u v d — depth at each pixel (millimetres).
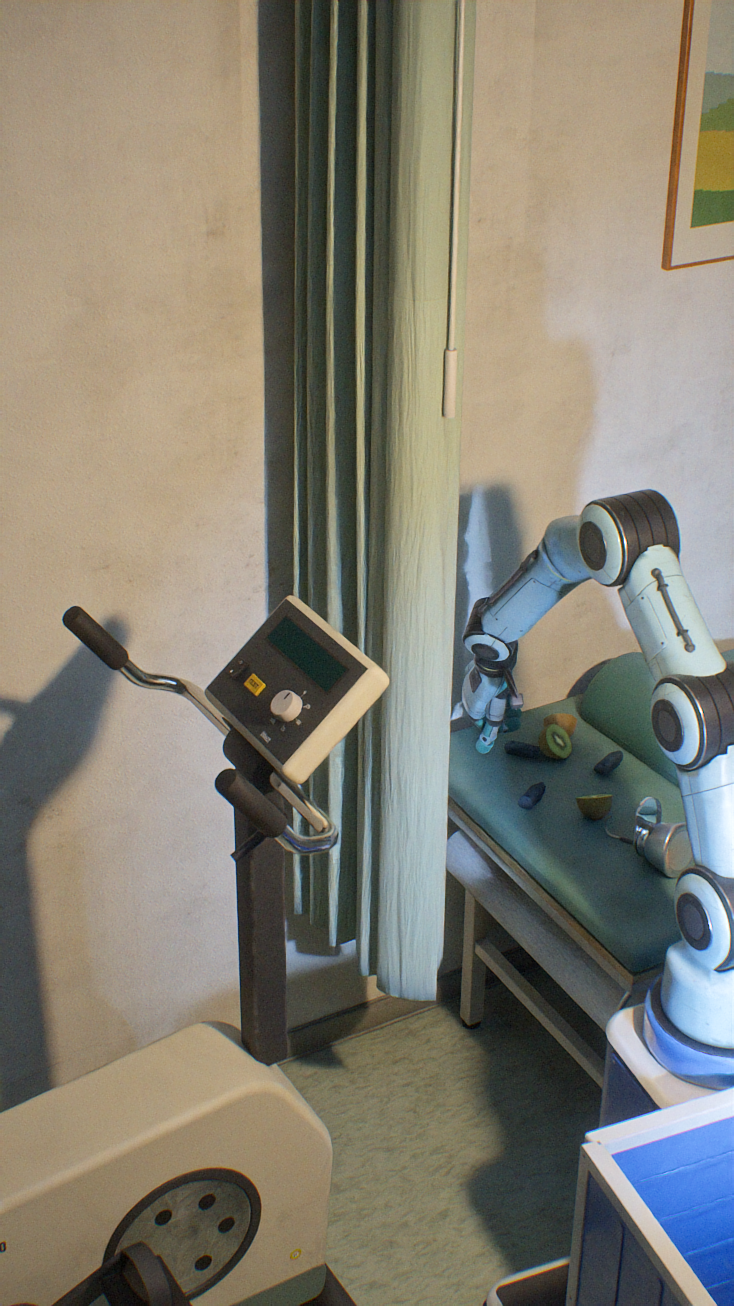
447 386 2305
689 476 3091
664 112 2734
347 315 2390
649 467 3037
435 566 2435
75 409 2468
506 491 2907
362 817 2706
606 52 2636
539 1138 3062
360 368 2370
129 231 2393
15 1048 2909
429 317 2258
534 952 2838
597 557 2271
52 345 2410
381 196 2231
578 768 2917
